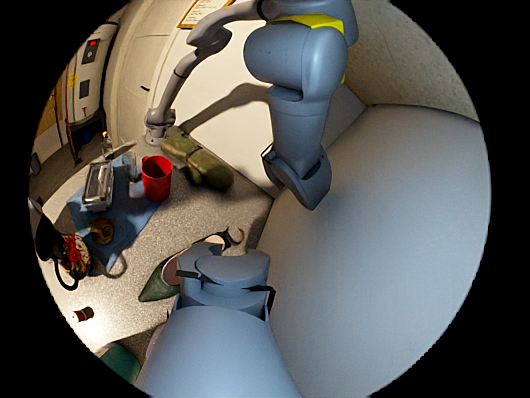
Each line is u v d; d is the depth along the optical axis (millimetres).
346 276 102
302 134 118
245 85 356
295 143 132
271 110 114
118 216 196
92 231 122
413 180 79
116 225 183
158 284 158
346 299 81
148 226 242
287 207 393
